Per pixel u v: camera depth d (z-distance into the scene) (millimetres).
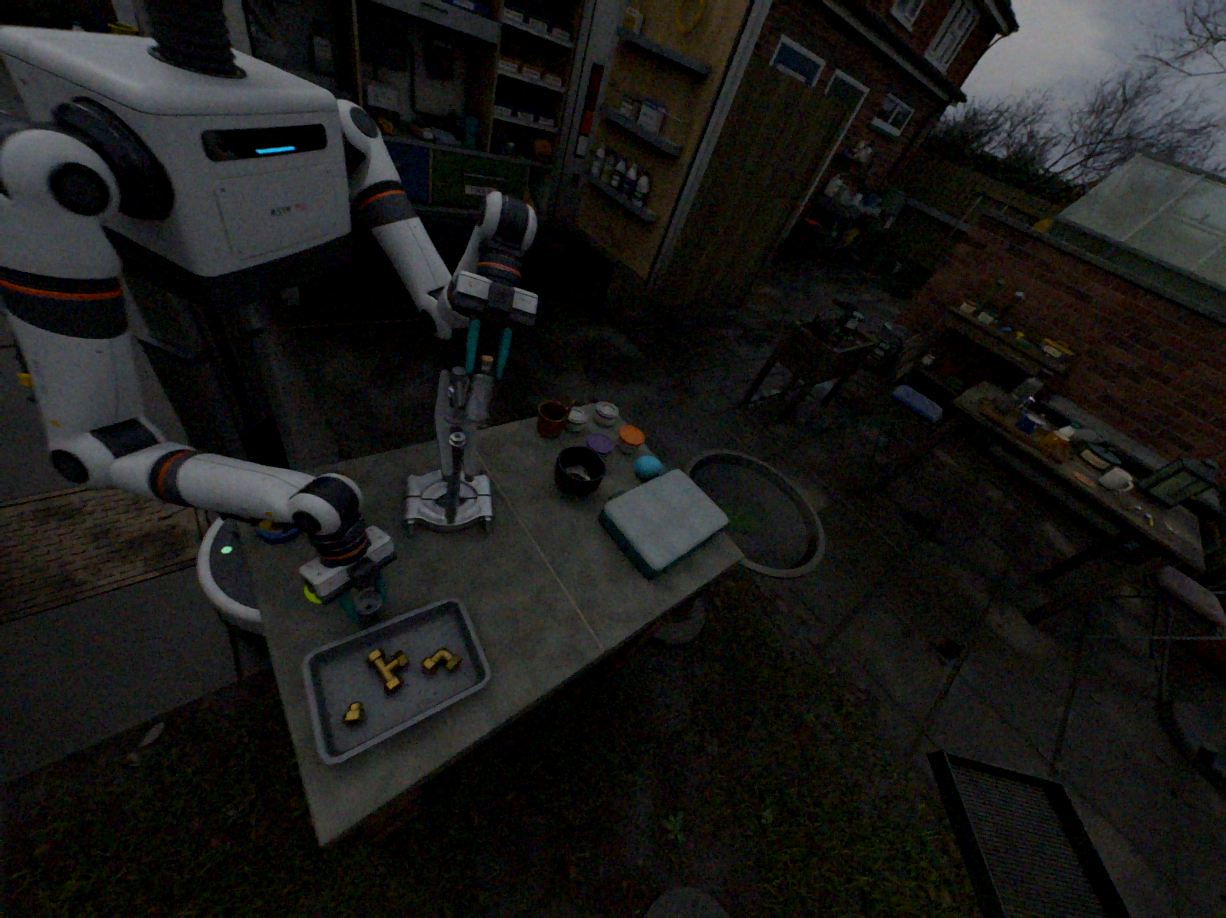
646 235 2471
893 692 1854
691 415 2855
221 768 1096
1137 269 6271
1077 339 3621
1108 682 2303
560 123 2667
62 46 459
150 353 817
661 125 2211
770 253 3938
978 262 3964
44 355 484
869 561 2392
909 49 5486
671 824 1292
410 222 794
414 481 873
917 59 5717
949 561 2615
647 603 875
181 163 499
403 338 2499
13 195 410
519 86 2689
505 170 2672
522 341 2852
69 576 1269
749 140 2977
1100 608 2555
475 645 692
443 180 2510
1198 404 3240
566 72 2511
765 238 3783
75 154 429
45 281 455
